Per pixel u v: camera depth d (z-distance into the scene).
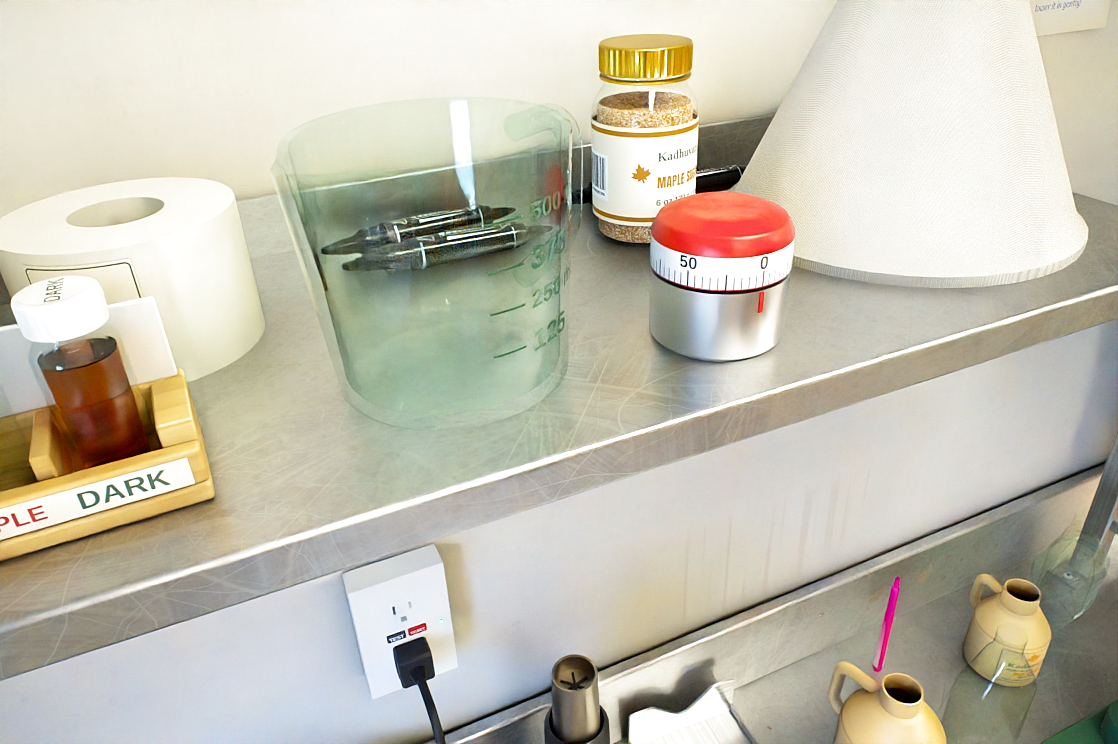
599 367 0.361
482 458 0.306
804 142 0.450
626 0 0.520
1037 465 1.000
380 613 0.627
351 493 0.291
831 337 0.377
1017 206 0.418
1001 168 0.414
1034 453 0.984
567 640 0.774
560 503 0.691
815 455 0.808
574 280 0.442
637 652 0.828
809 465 0.811
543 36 0.507
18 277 0.332
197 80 0.439
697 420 0.327
